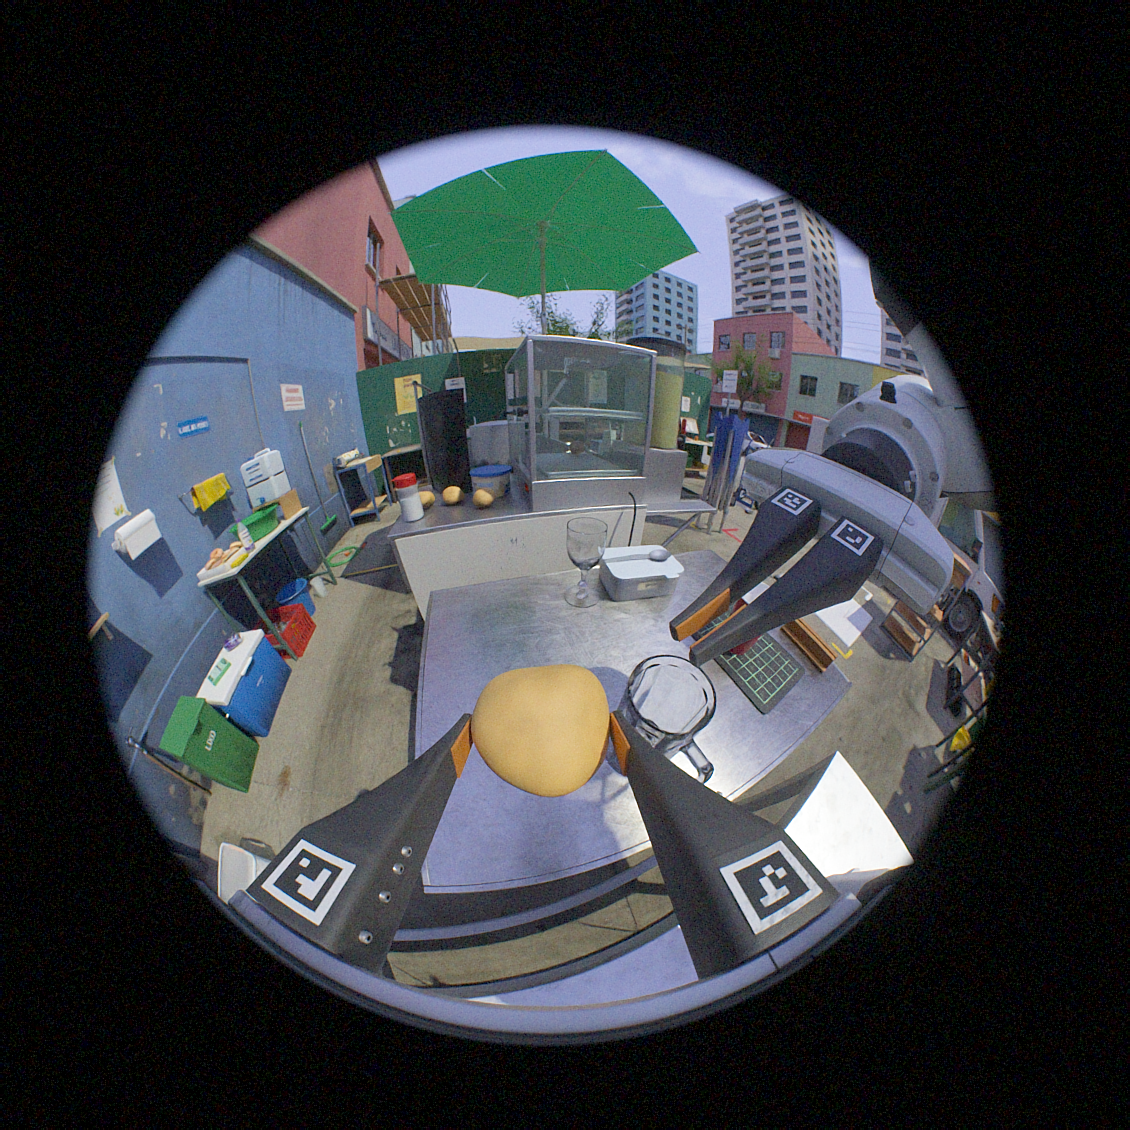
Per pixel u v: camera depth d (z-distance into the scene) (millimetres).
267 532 1093
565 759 76
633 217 450
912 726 490
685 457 640
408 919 352
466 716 99
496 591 566
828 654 328
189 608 619
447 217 431
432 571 598
